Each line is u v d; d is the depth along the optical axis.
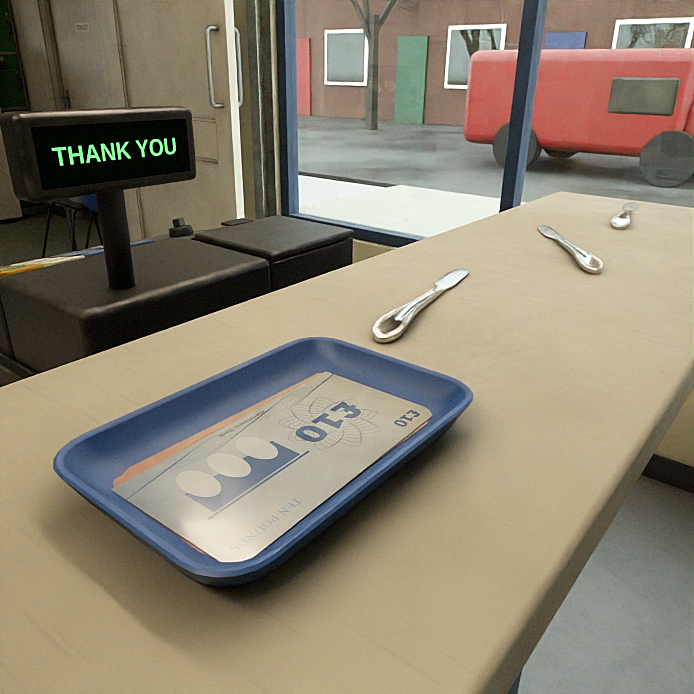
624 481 0.268
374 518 0.232
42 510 0.233
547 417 0.301
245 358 0.359
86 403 0.308
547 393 0.324
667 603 1.603
